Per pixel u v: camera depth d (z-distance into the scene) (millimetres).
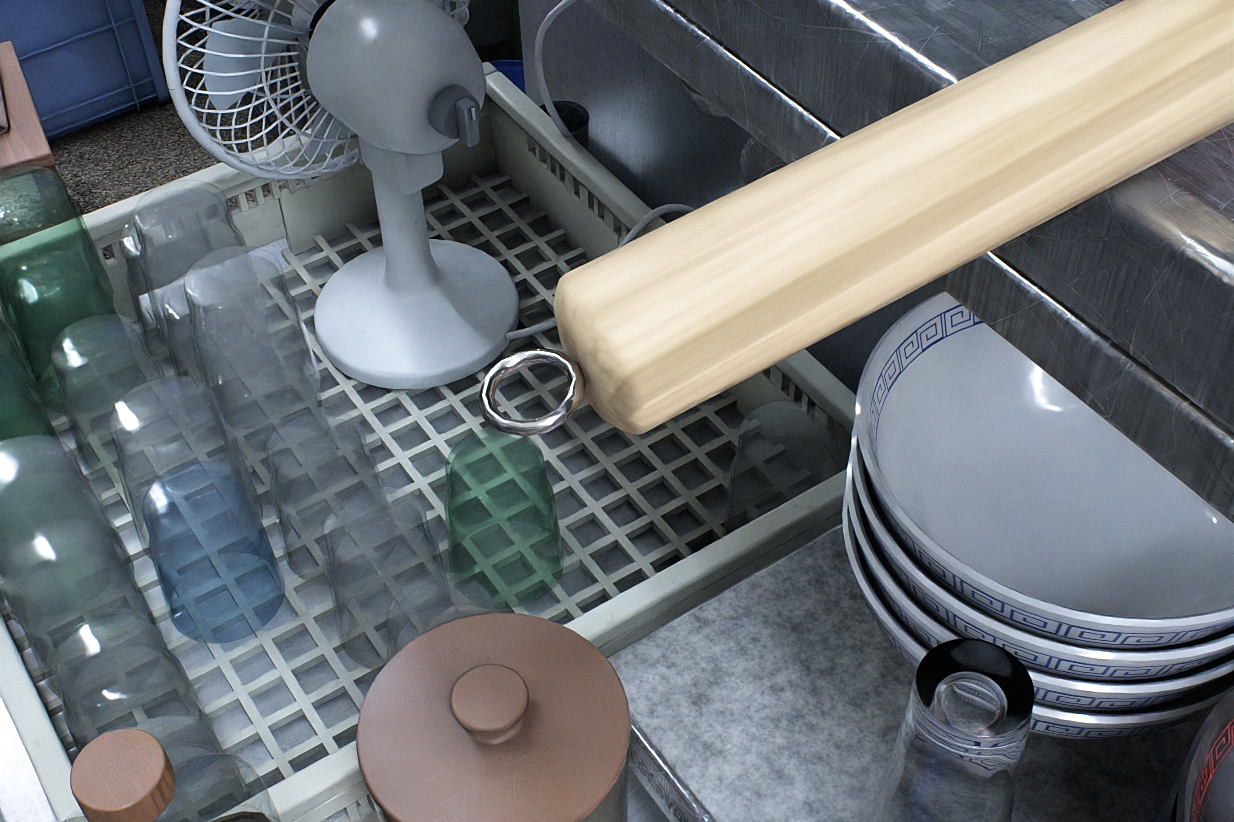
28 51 2491
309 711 878
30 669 916
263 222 1139
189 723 875
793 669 750
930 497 698
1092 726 629
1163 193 237
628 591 820
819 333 214
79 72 2567
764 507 991
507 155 1206
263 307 1120
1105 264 246
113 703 898
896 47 269
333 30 901
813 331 213
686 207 1034
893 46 269
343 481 1000
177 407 1056
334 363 1068
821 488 868
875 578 665
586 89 1229
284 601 947
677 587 822
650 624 828
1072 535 696
